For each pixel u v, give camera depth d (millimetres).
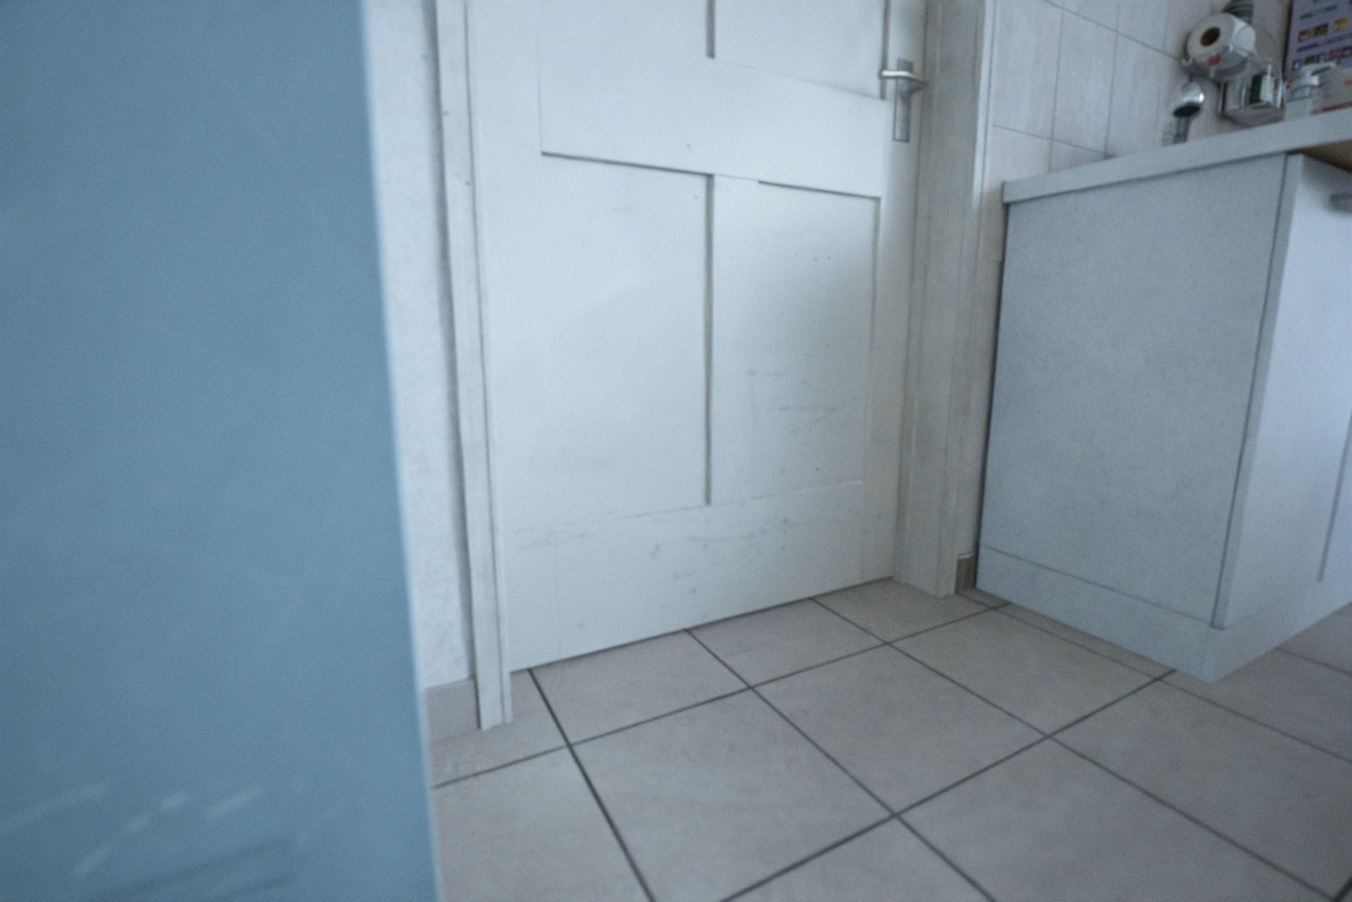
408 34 702
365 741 332
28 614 257
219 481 282
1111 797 734
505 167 875
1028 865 641
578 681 990
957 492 1273
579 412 1001
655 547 1093
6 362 242
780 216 1121
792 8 1065
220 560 287
